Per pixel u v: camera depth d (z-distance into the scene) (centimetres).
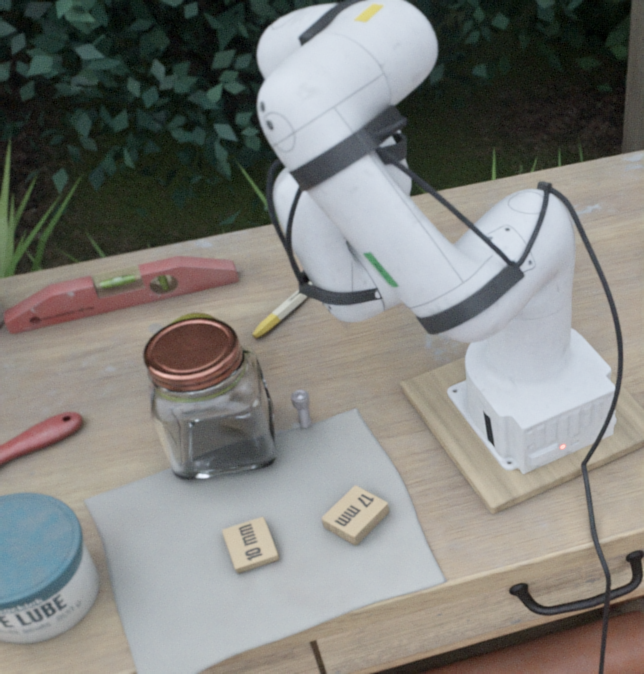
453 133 297.6
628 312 133.9
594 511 115.3
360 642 120.6
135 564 110.4
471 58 320.7
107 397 124.4
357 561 111.0
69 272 137.3
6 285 135.7
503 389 113.9
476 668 163.5
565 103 307.1
